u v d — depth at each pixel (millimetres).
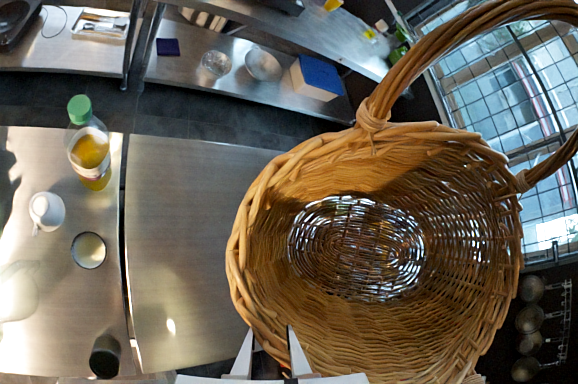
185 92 1571
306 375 155
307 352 219
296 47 2388
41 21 871
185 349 506
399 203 386
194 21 1704
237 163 732
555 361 733
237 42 1685
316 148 235
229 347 565
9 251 333
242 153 750
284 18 1082
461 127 1621
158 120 1420
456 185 276
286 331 228
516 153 1182
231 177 709
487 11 97
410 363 232
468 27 107
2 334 259
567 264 854
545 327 884
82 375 347
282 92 1786
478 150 196
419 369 218
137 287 493
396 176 303
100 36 1097
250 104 1850
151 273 522
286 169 236
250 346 197
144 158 583
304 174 283
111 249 484
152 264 529
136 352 997
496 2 88
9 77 865
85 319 401
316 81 1774
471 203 300
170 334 500
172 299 530
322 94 1912
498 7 89
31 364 280
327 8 1353
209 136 1592
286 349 209
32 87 967
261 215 265
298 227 395
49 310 357
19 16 731
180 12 1686
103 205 498
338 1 1284
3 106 836
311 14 1241
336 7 1335
